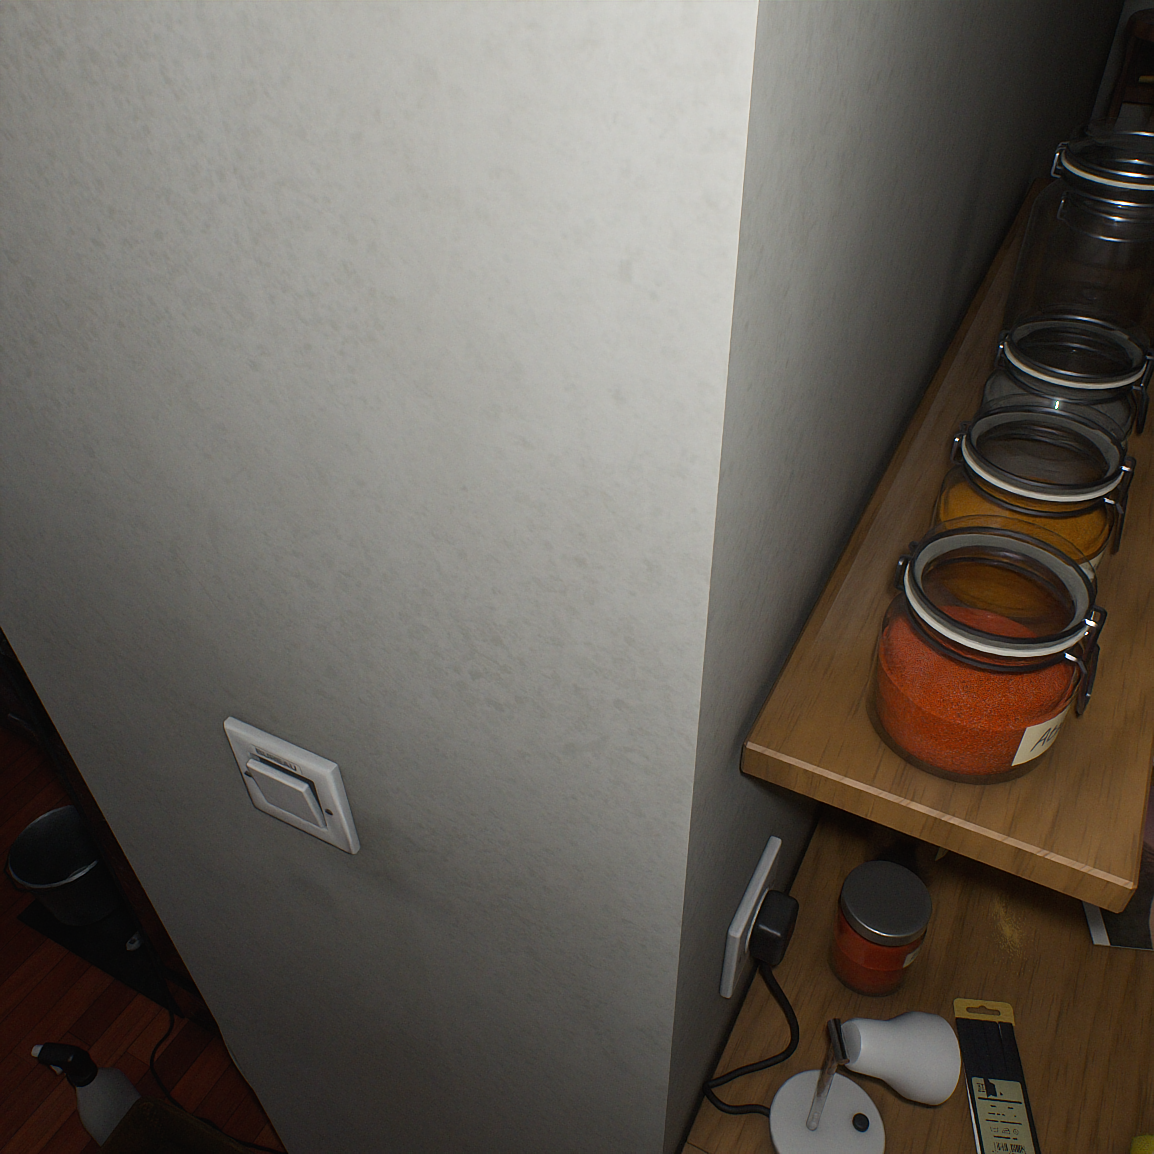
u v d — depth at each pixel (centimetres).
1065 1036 80.1
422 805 54.9
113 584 56.7
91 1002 167.9
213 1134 140.4
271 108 31.8
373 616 46.2
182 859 79.5
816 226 33.8
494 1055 72.6
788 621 51.4
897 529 58.7
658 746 41.9
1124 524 58.5
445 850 56.8
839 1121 74.2
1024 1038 80.0
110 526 52.9
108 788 77.8
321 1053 93.8
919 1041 65.2
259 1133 151.7
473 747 48.8
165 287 39.3
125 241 38.8
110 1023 165.1
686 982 56.1
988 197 75.0
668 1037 57.6
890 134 39.6
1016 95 72.1
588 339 31.3
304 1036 93.1
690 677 38.4
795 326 35.2
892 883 80.1
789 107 27.6
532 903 55.7
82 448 49.5
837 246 37.2
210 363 40.8
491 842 53.7
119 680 64.4
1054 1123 75.2
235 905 80.1
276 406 40.5
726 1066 79.0
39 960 173.9
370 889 65.3
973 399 69.3
